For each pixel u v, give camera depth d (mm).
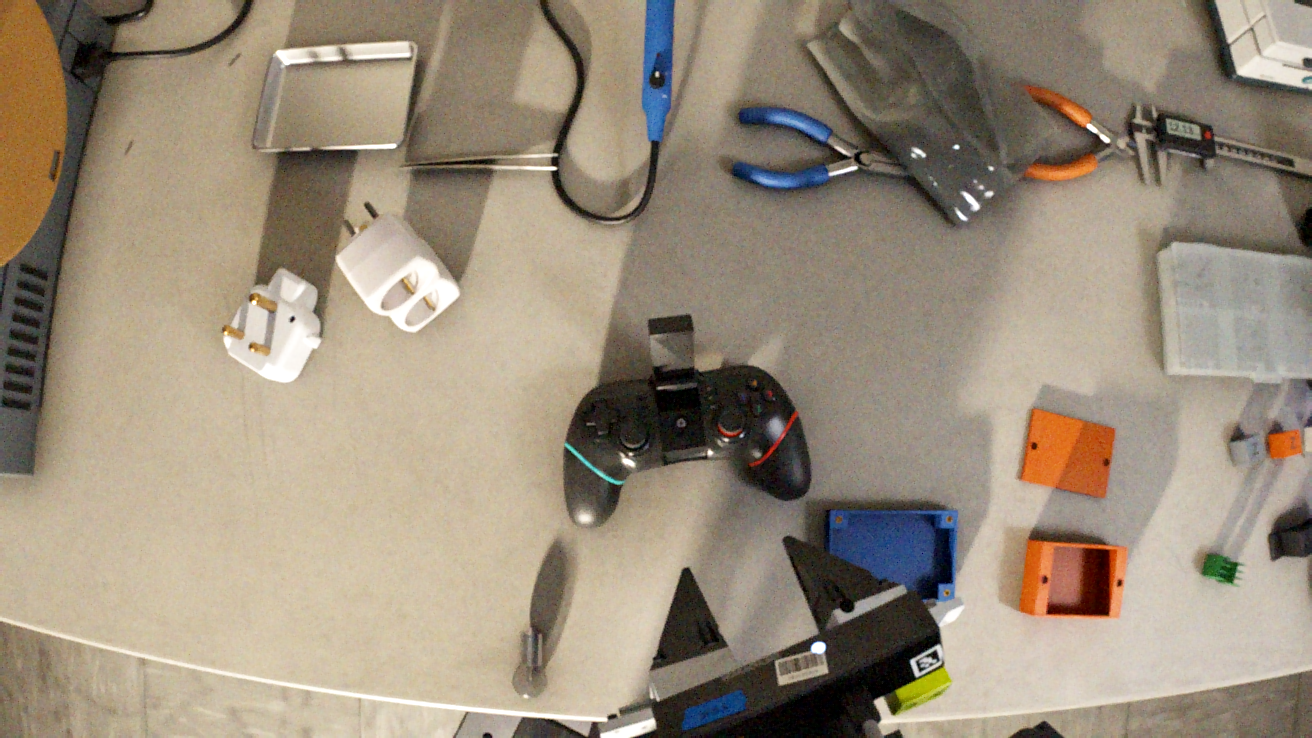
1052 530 529
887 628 313
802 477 505
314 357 548
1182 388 545
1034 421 537
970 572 525
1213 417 541
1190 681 508
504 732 1189
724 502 533
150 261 560
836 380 546
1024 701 509
